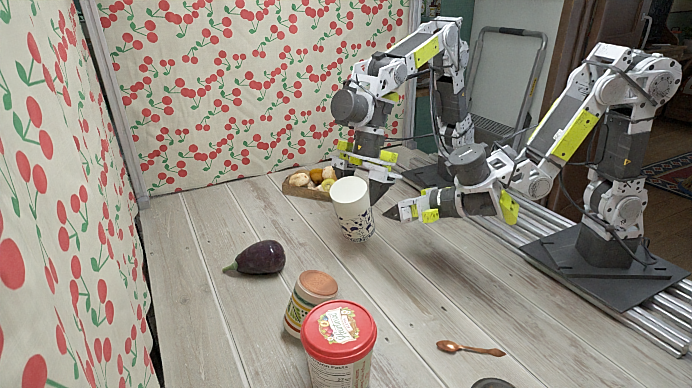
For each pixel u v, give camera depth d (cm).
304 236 101.5
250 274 86.9
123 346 47.0
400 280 86.1
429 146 232.2
